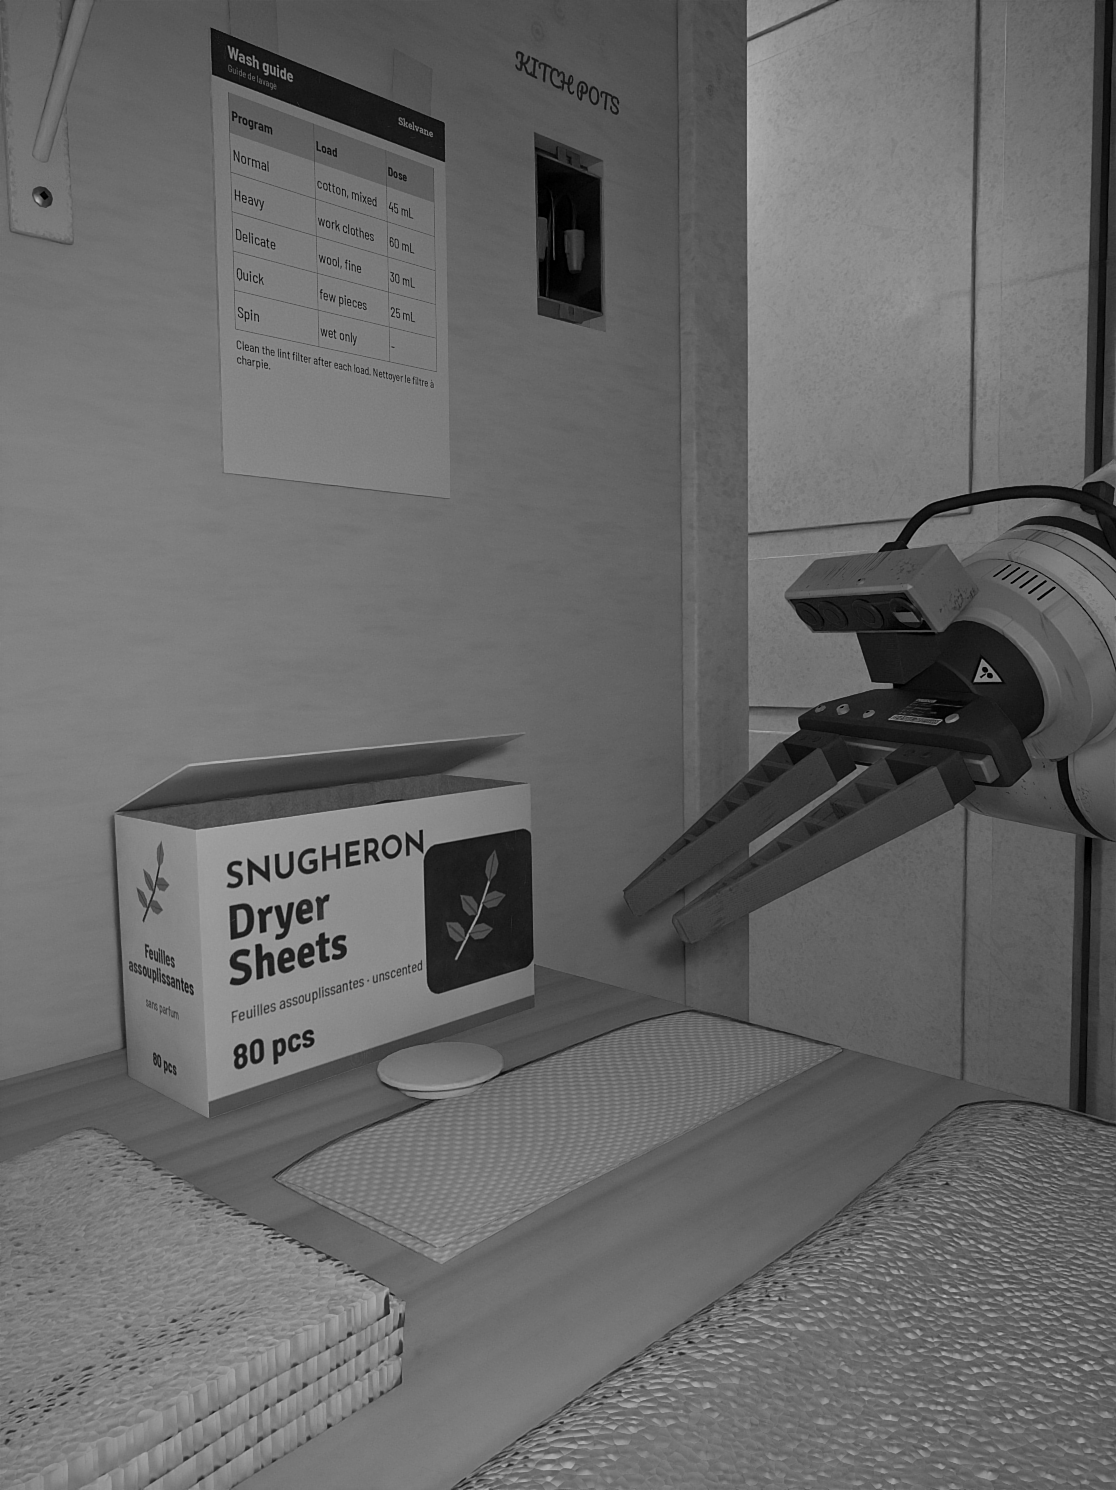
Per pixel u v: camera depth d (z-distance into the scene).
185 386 0.500
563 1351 0.269
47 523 0.462
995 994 1.636
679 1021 0.498
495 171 0.615
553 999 0.537
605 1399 0.222
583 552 0.678
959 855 1.660
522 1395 0.254
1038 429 1.534
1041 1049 1.597
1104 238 1.591
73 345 0.466
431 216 0.585
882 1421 0.214
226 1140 0.389
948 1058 1.696
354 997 0.451
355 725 0.571
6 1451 0.205
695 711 0.740
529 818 0.516
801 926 1.854
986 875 1.640
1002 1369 0.228
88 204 0.467
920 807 0.437
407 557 0.588
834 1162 0.364
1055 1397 0.219
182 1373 0.225
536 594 0.653
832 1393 0.221
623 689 0.708
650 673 0.725
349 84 0.547
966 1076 1.684
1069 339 1.498
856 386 1.714
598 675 0.692
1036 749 0.520
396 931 0.464
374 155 0.559
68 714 0.472
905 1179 0.308
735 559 0.758
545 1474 0.199
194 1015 0.408
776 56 1.763
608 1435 0.207
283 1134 0.393
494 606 0.631
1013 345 1.548
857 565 0.483
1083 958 1.686
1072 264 1.488
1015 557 0.488
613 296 0.684
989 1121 0.336
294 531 0.541
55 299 0.460
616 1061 0.450
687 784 0.749
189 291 0.499
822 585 0.493
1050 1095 1.593
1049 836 1.566
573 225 0.674
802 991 1.862
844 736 0.517
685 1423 0.210
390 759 0.487
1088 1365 0.229
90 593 0.476
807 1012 1.859
